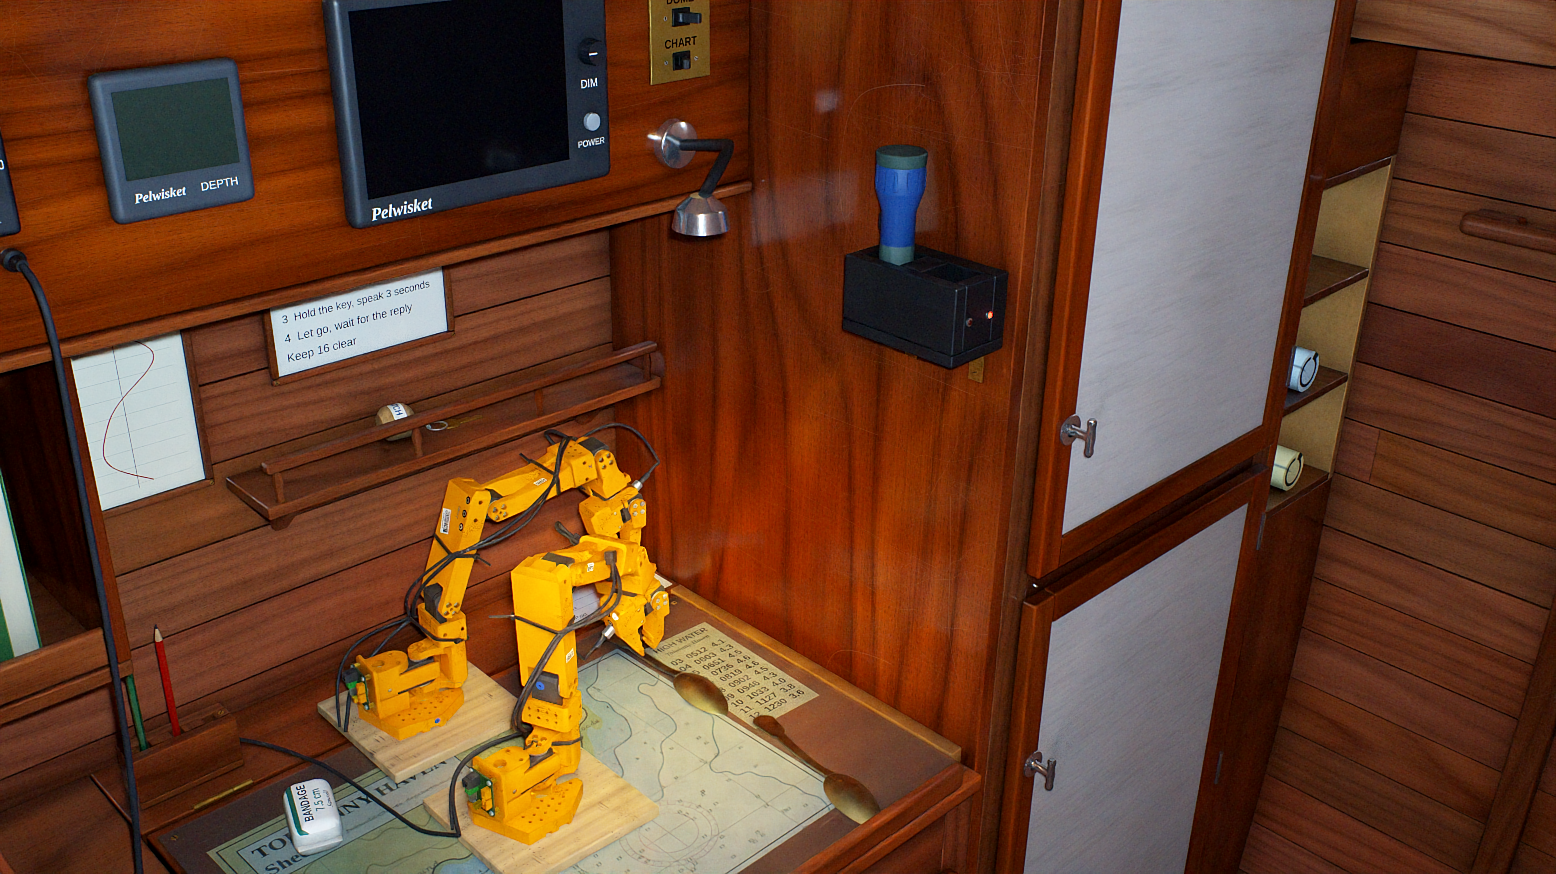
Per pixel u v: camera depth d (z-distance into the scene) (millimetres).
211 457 1499
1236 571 1864
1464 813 2020
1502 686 1945
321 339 1538
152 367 1418
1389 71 1750
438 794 1465
